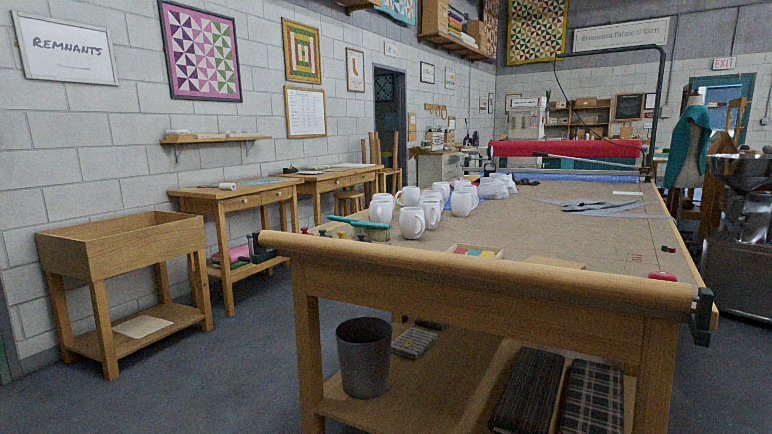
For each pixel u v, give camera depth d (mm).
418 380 1866
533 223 1796
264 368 2391
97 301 2224
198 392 2195
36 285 2406
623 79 9184
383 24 5479
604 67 9302
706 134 3469
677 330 1045
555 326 1182
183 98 3064
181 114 3084
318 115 4434
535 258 1266
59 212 2470
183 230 2609
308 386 1695
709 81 8537
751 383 2195
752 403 2045
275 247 1426
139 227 2848
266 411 2033
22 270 2346
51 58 2374
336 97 4709
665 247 1376
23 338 2381
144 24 2808
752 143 8422
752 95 8288
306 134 4275
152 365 2459
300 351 1678
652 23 8710
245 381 2275
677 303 898
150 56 2856
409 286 1381
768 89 8171
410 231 1569
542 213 1988
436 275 1258
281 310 3138
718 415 1963
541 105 4849
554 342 1192
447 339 2213
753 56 8178
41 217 2399
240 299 3360
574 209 1989
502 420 1537
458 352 2086
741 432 1861
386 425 1595
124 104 2733
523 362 1902
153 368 2428
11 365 2345
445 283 1316
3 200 2253
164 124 2974
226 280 2991
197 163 3226
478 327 1293
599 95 9446
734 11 8181
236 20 3444
